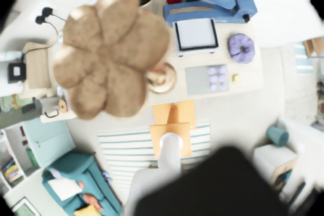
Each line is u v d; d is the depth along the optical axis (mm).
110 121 1316
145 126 1255
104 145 1420
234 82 316
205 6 237
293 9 161
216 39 251
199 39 266
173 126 544
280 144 838
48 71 420
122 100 72
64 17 314
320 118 667
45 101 363
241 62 280
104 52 70
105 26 64
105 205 1213
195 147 1219
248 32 269
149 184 275
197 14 250
